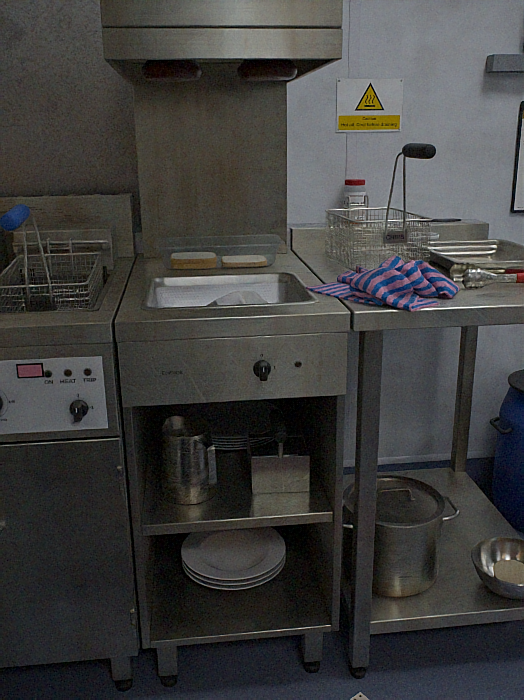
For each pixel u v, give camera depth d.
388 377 2.267
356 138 2.021
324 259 1.815
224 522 1.419
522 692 1.542
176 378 1.285
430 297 1.385
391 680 1.583
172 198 1.823
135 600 1.445
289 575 1.697
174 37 1.169
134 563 1.456
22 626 1.405
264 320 1.267
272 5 1.172
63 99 1.896
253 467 1.497
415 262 1.400
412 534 1.566
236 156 1.810
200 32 1.172
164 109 1.754
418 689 1.555
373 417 1.386
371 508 1.450
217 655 1.667
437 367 2.277
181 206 1.832
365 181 2.064
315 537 1.678
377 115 2.007
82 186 1.971
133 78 1.724
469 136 2.060
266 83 1.764
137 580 1.429
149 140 1.773
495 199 2.128
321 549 1.604
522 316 1.325
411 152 1.427
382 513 1.615
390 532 1.565
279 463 1.499
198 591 1.642
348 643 1.700
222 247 1.878
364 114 2.002
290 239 1.996
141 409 1.562
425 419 2.330
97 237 1.675
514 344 2.285
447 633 1.729
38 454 1.296
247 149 1.808
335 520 1.441
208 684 1.578
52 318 1.263
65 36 1.849
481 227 2.030
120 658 1.528
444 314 1.305
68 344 1.238
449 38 1.968
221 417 1.836
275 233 1.884
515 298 1.368
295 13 1.180
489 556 1.712
